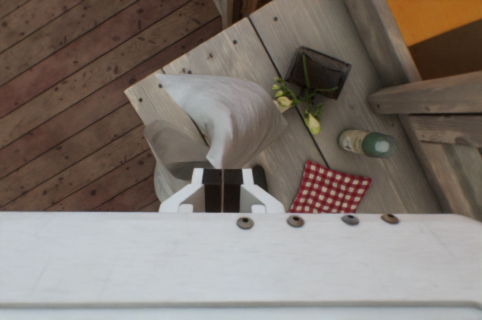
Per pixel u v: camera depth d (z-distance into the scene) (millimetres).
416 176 637
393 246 98
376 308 82
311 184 625
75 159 1471
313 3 573
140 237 98
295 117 610
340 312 80
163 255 92
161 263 89
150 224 103
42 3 1346
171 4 1360
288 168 628
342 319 79
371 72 598
